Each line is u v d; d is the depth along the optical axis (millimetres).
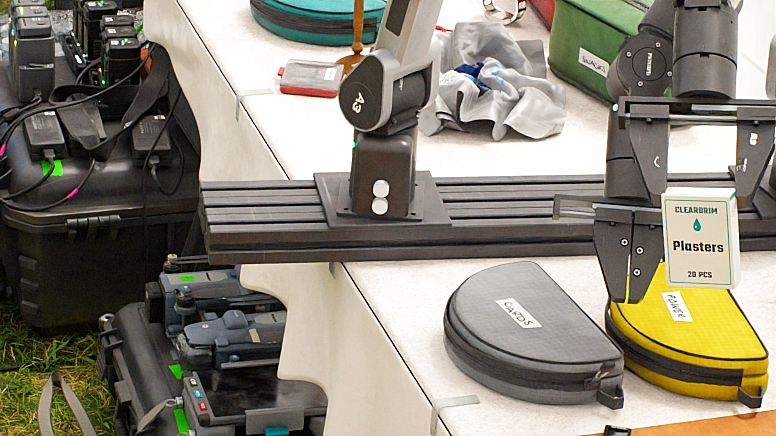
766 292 2354
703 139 2695
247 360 3167
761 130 1950
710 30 1979
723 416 2125
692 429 2101
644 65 2113
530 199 2433
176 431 3084
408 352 2200
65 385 3497
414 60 2302
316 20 2858
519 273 2249
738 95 3112
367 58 2282
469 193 2430
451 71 2694
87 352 3587
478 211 2393
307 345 2526
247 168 2720
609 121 2133
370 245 2360
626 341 2170
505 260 2383
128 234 3562
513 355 2108
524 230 2375
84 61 3810
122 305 3626
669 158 2640
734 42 1988
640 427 2098
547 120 2678
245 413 3026
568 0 2776
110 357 3345
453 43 2779
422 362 2182
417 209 2366
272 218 2349
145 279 3576
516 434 2074
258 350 3187
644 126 1967
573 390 2109
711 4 1987
